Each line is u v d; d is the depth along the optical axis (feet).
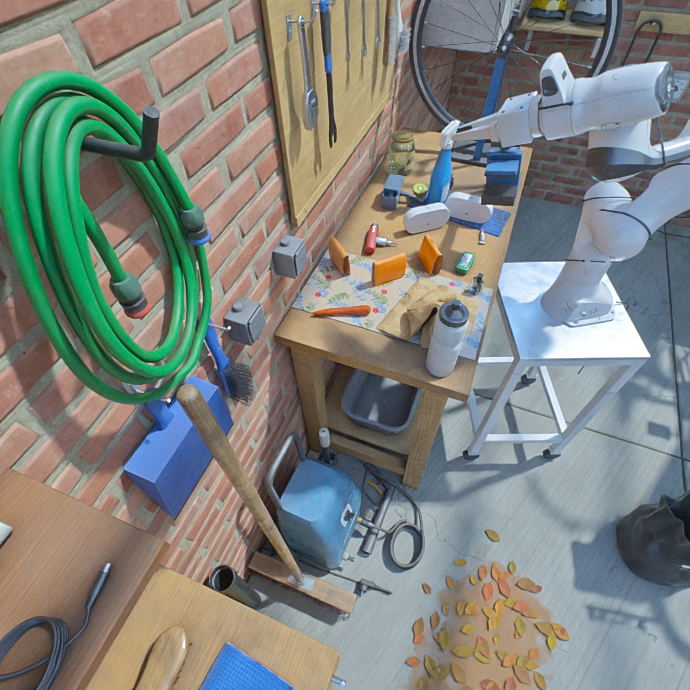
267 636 2.641
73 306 1.562
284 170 3.314
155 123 1.281
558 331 4.381
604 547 5.515
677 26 6.988
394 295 4.198
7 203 1.319
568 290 4.228
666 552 4.828
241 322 3.010
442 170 4.654
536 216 9.625
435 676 4.729
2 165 1.286
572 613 5.092
